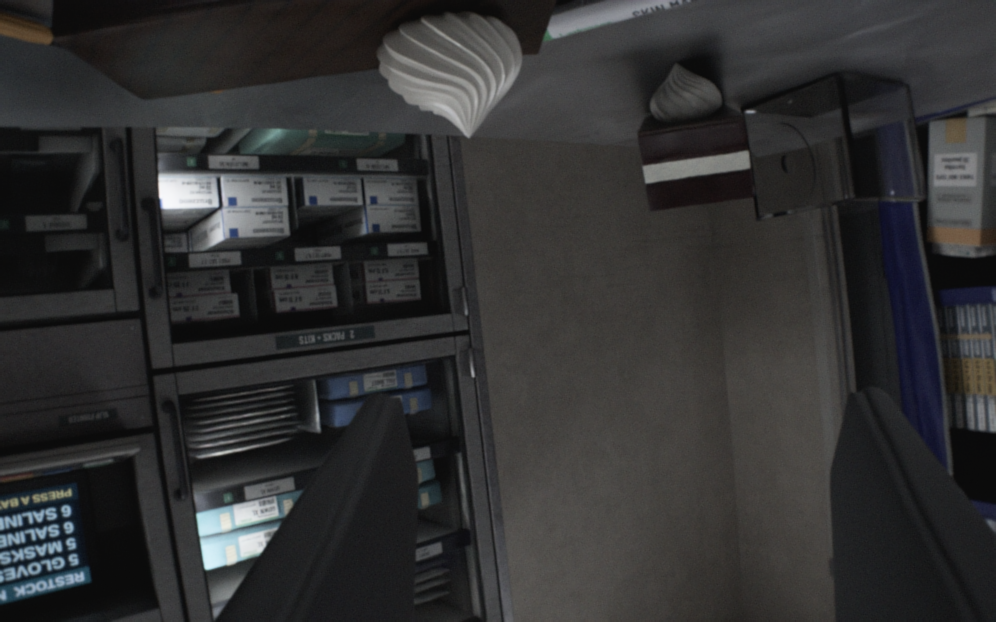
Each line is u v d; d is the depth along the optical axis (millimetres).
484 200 2459
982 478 1568
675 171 334
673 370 3004
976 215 1329
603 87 373
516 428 2472
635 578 2788
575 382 2654
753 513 3124
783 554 2951
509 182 2532
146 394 1091
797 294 2765
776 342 2905
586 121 444
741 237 3043
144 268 1102
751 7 274
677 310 3048
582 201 2745
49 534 1103
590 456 2676
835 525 61
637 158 2964
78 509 1128
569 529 2589
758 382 3032
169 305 1128
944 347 1452
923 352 1415
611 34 295
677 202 339
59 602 1202
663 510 2913
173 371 1148
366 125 399
